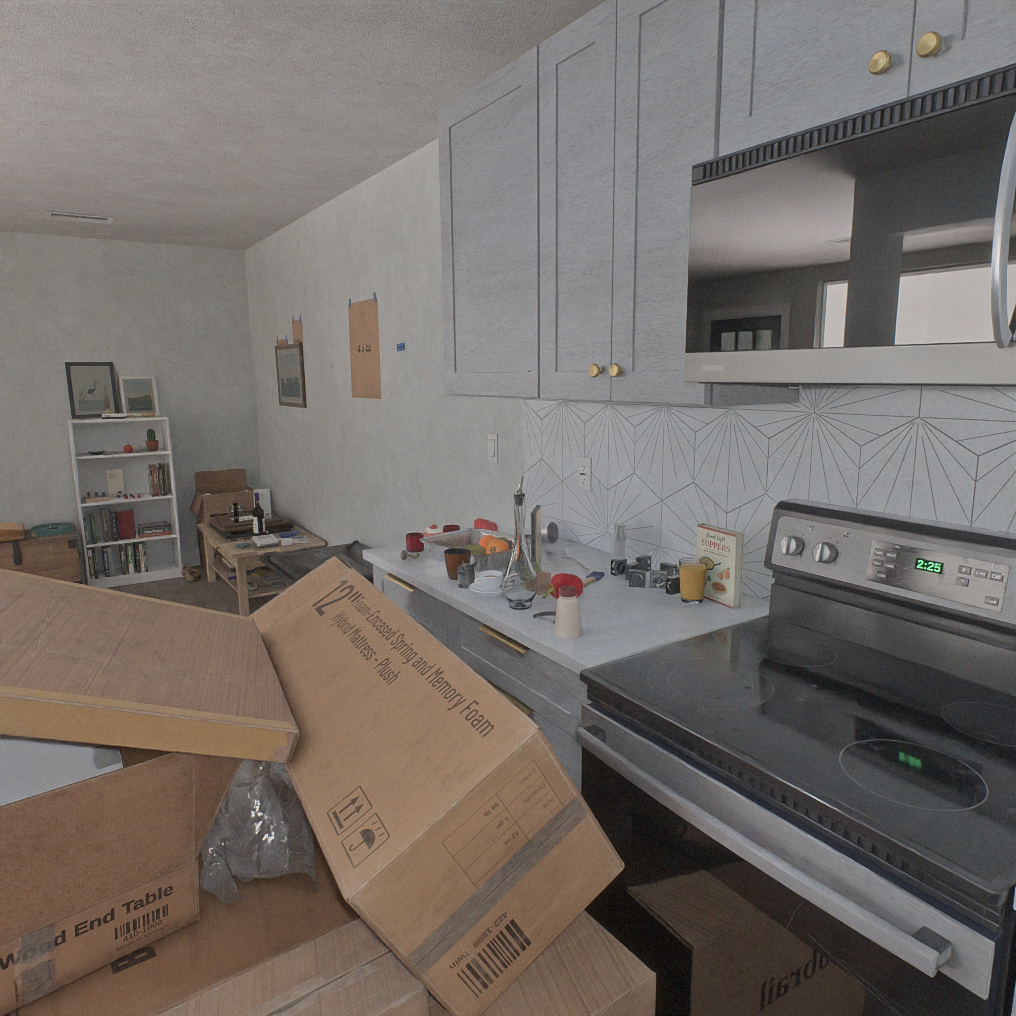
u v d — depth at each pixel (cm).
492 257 216.3
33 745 150.1
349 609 176.4
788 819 107.5
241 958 134.5
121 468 535.1
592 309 181.2
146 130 285.7
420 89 247.1
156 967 131.6
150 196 391.1
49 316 500.3
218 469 576.3
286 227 472.7
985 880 83.7
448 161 230.2
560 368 194.6
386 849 105.9
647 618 172.7
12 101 254.2
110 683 125.6
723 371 139.4
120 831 129.1
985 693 131.2
